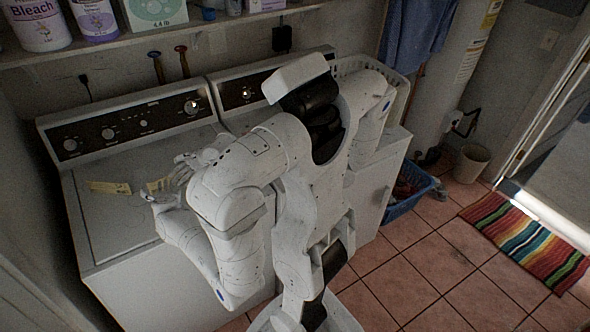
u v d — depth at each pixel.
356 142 0.878
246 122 1.616
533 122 2.277
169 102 1.479
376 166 1.565
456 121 2.390
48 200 1.299
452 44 2.045
